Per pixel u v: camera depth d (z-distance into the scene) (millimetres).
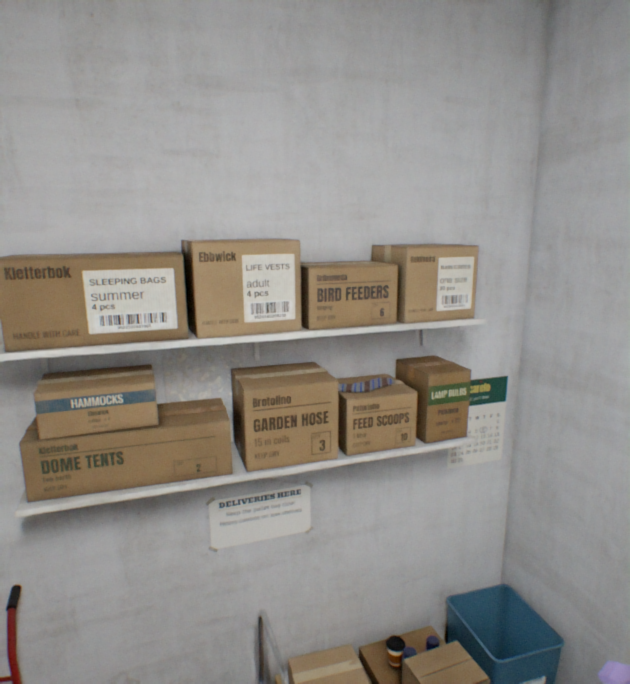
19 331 1446
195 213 1795
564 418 2156
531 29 2054
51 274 1441
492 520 2542
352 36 1839
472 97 2034
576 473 2117
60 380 1624
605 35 1835
